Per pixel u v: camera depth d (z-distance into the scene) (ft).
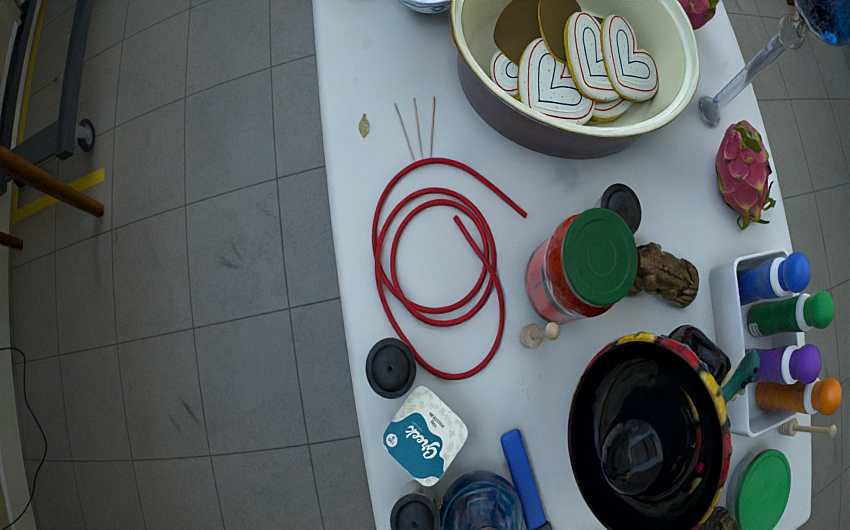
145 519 3.763
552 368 1.587
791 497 1.498
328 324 4.025
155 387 3.940
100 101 4.335
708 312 1.609
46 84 4.400
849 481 3.732
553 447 1.552
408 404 1.412
